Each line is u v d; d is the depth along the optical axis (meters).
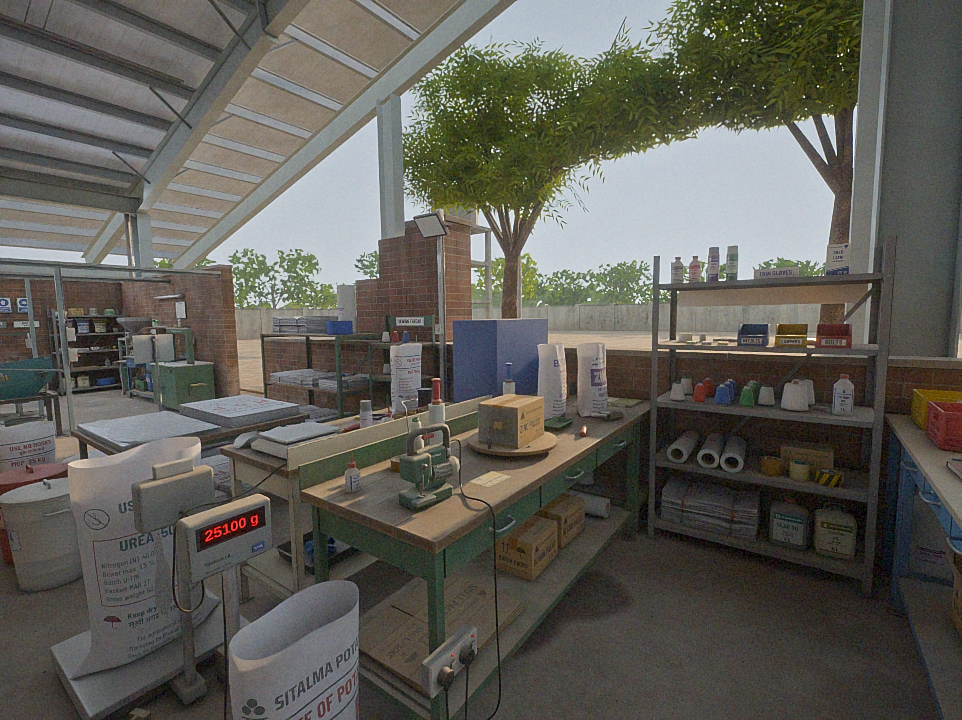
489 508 1.581
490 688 1.856
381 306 5.527
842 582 2.538
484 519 1.557
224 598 1.446
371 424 2.454
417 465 1.549
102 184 11.077
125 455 2.010
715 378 3.206
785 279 2.499
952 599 1.923
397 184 9.047
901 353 2.996
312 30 7.900
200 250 14.950
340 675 1.235
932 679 1.623
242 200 12.879
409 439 1.573
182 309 8.423
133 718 1.647
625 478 3.659
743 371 3.099
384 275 5.449
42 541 2.546
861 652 2.019
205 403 3.844
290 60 8.462
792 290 2.903
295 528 2.069
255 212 12.619
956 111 2.756
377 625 1.912
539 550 2.302
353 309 5.197
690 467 2.878
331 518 1.726
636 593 2.468
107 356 10.097
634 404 3.268
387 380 4.772
